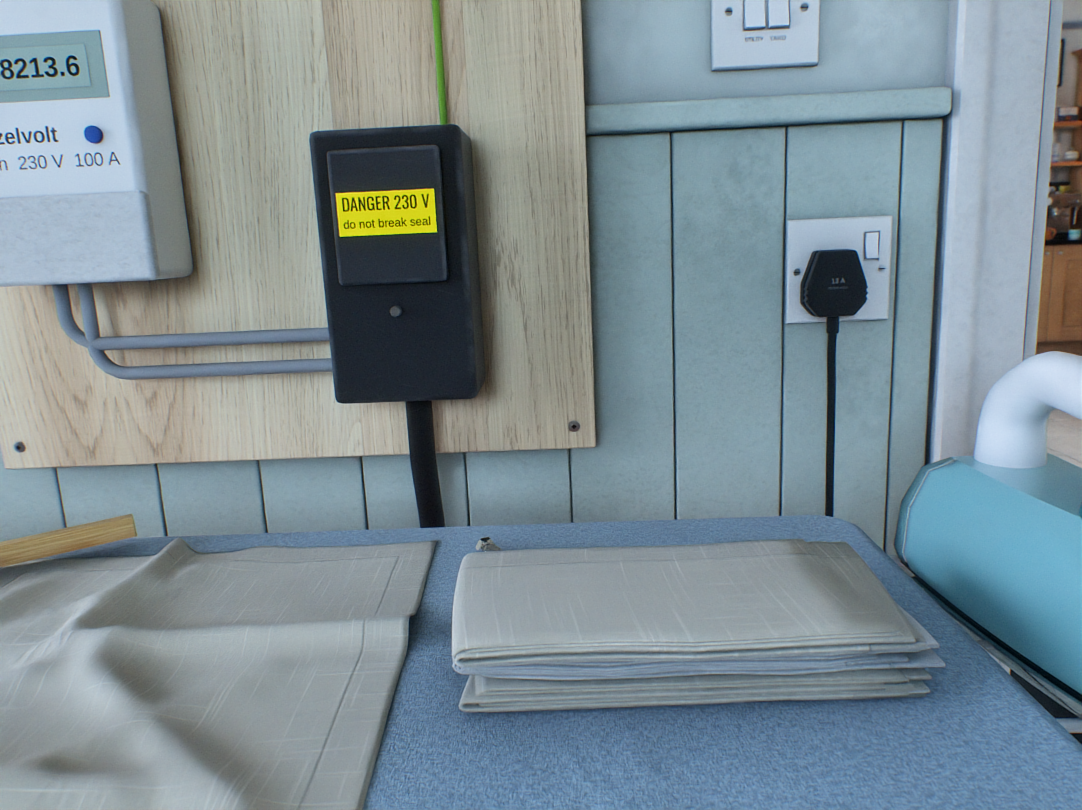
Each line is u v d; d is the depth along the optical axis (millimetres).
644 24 647
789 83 653
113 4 551
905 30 642
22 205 576
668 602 347
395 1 607
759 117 634
